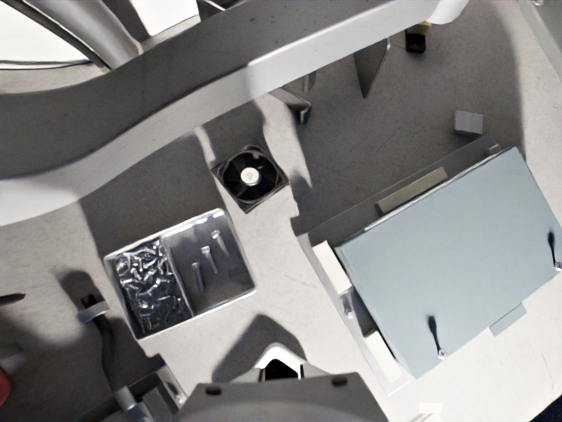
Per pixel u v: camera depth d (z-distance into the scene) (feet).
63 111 0.367
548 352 1.798
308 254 1.524
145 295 1.336
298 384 0.483
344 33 0.507
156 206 1.406
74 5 0.810
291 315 1.496
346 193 1.631
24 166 0.352
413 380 1.595
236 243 1.395
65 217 1.288
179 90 0.409
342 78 1.703
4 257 1.239
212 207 1.470
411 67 1.811
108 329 1.250
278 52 0.453
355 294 1.554
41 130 0.360
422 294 1.362
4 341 1.216
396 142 1.733
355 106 1.701
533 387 1.749
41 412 1.215
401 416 1.557
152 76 0.401
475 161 1.807
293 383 0.487
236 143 1.531
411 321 1.336
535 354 1.777
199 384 0.462
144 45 1.464
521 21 2.046
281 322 1.481
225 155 1.512
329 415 0.233
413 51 1.814
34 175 0.355
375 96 1.736
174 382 1.302
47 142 0.359
